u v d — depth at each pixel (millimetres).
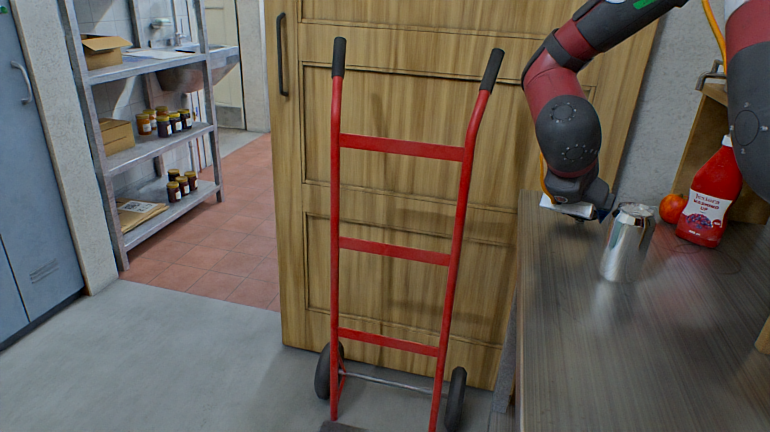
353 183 1527
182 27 3042
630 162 1318
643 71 1179
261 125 4458
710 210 907
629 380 602
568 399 569
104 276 2177
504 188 1407
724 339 682
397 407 1643
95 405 1595
